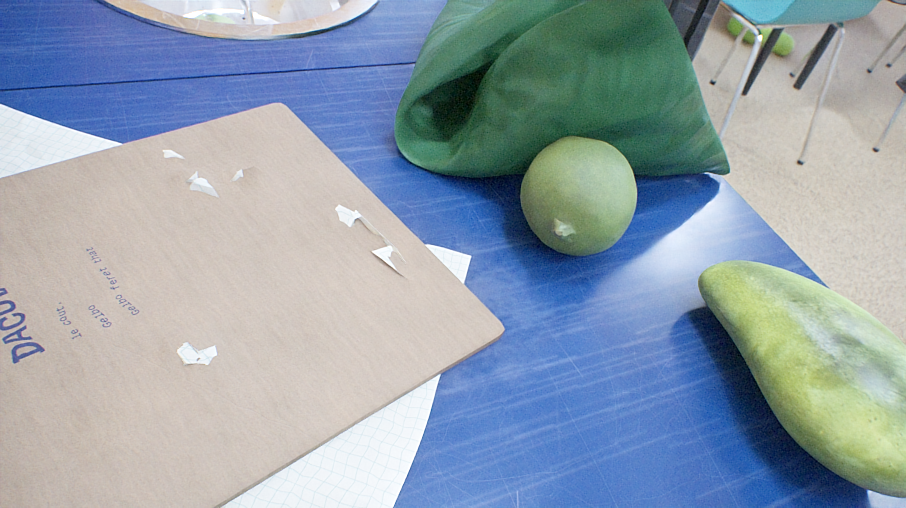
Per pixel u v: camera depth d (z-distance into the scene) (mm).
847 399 310
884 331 335
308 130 434
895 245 2121
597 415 340
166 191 374
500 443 319
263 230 370
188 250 351
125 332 313
